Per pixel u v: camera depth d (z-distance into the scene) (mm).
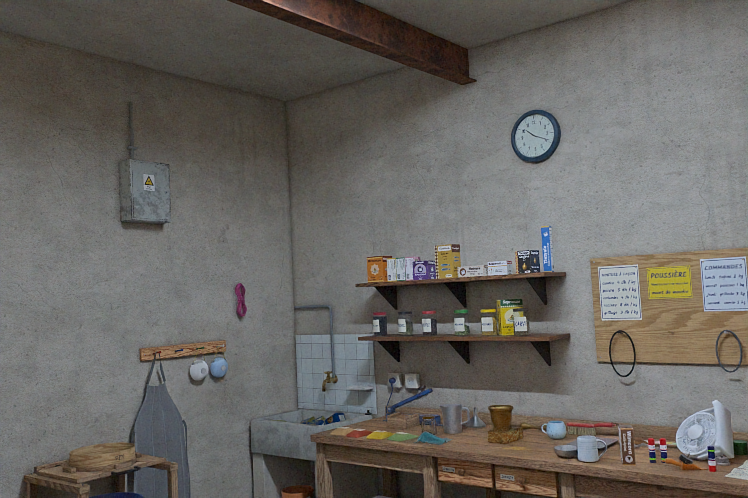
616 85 3731
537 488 3245
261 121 5033
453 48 4164
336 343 4867
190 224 4508
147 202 4153
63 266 3865
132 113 4227
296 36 3950
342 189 4876
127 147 4200
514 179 4078
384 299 4634
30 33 3758
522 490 3290
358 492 4486
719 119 3425
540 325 3961
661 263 3556
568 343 3859
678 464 2951
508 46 4121
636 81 3668
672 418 3526
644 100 3641
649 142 3621
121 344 4087
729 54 3406
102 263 4036
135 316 4167
